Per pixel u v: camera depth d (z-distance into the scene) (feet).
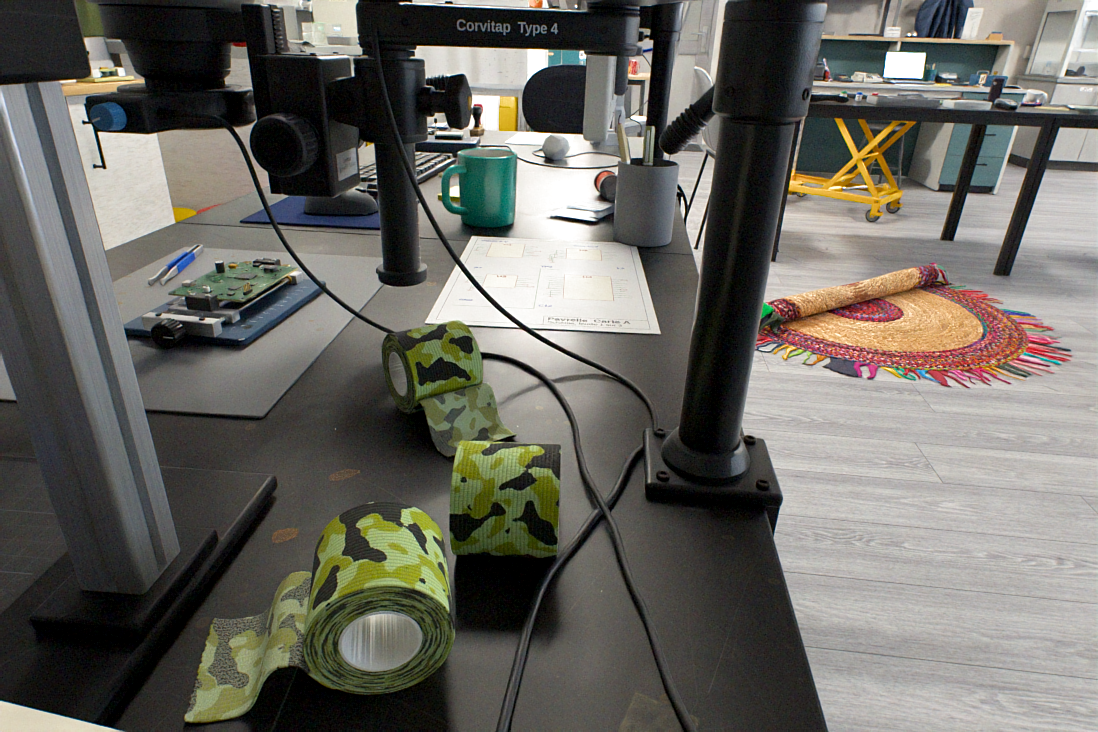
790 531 4.981
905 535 4.983
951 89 15.991
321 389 1.617
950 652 4.029
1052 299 9.881
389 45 1.584
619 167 2.772
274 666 0.826
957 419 6.576
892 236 12.906
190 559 0.994
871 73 17.322
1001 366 7.686
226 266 2.136
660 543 1.160
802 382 7.191
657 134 3.691
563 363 1.789
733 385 1.216
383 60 1.581
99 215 7.047
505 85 10.838
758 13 0.958
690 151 22.077
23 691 0.820
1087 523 5.182
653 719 0.860
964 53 17.400
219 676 0.892
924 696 3.750
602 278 2.424
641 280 2.418
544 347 1.877
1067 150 20.474
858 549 4.827
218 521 1.111
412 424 1.486
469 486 1.025
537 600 1.016
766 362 7.615
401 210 1.766
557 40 1.659
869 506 5.283
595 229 3.056
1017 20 21.220
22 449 1.354
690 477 1.279
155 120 1.533
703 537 1.178
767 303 8.446
